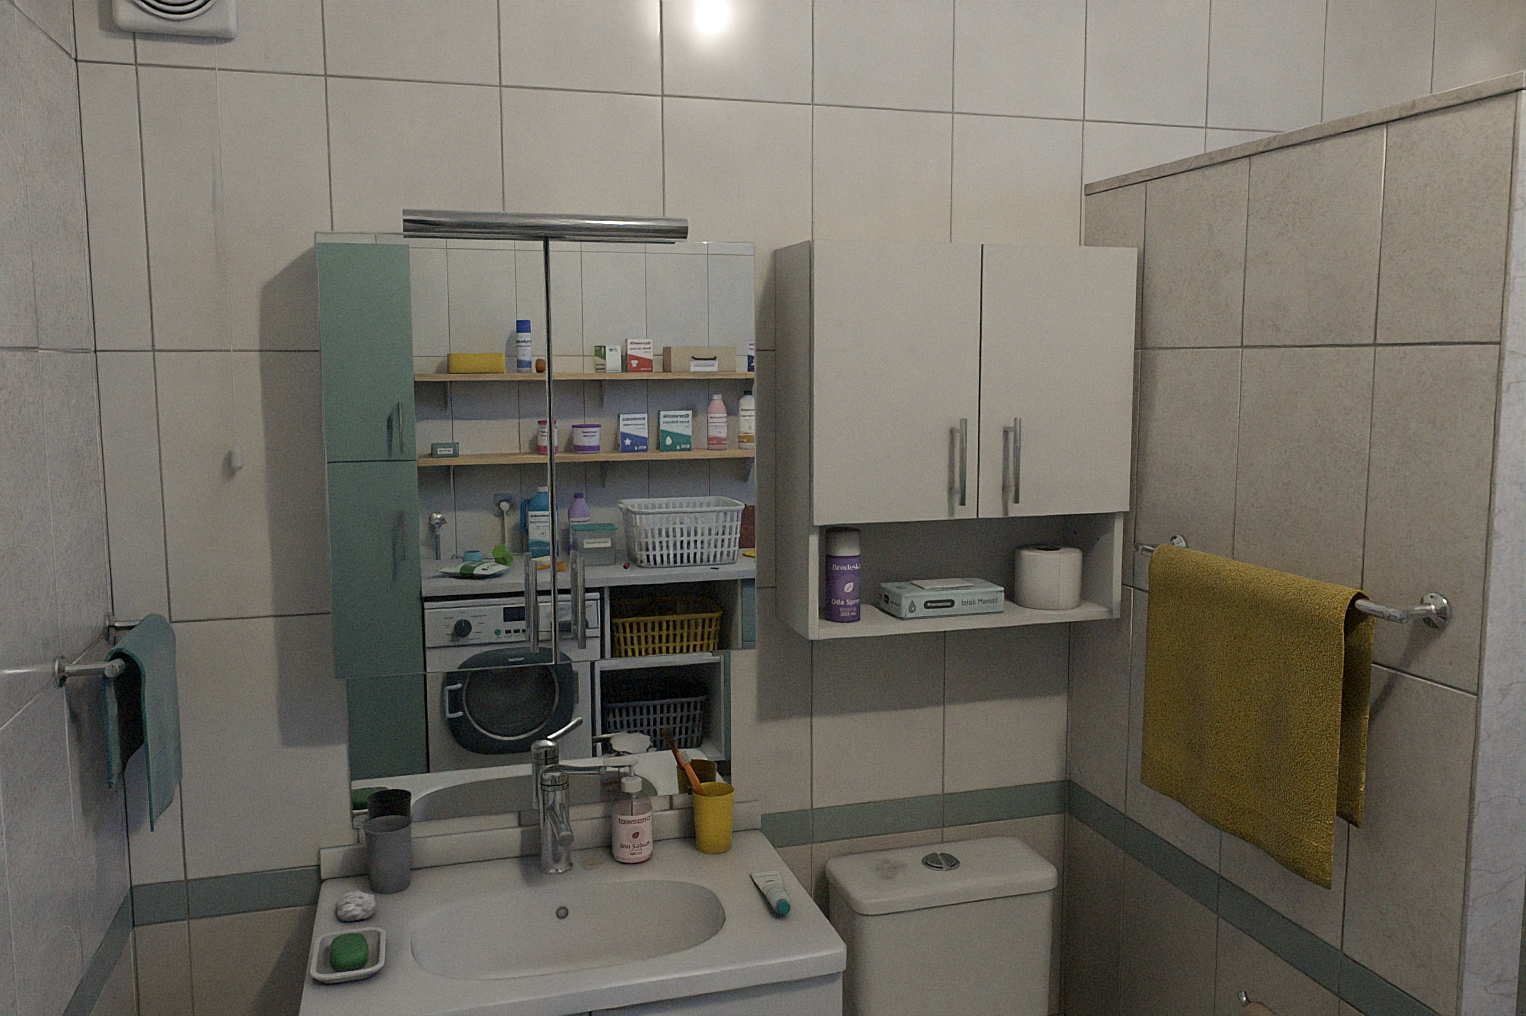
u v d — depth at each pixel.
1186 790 1.770
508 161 1.853
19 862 1.321
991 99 2.065
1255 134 2.220
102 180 1.700
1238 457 1.765
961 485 1.862
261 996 1.885
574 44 1.861
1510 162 1.314
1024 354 1.915
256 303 1.774
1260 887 1.751
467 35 1.816
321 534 1.835
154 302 1.735
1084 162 2.128
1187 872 1.918
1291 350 1.652
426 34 1.799
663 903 1.884
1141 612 2.016
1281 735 1.565
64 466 1.547
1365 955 1.558
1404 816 1.488
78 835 1.548
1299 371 1.638
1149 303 1.962
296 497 1.819
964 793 2.198
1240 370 1.755
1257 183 1.704
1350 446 1.554
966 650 2.168
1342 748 1.528
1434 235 1.414
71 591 1.557
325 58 1.766
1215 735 1.687
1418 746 1.463
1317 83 2.245
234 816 1.844
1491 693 1.374
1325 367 1.592
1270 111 2.223
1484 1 2.331
